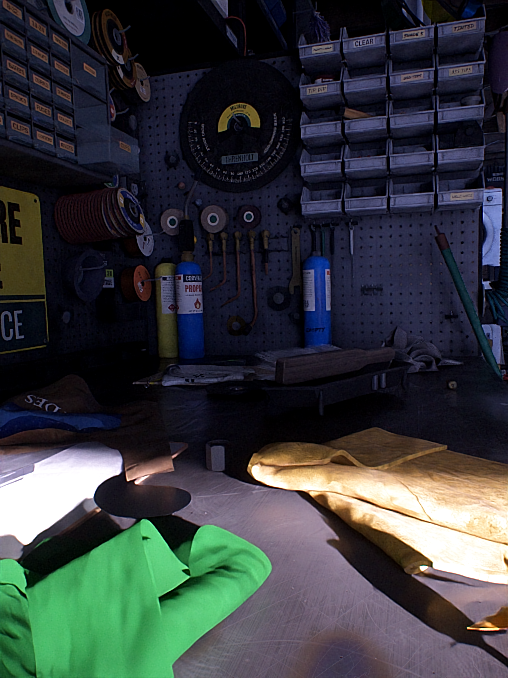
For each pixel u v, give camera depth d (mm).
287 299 1511
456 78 1227
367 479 435
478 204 1270
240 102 1478
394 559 351
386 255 1424
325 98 1332
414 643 276
